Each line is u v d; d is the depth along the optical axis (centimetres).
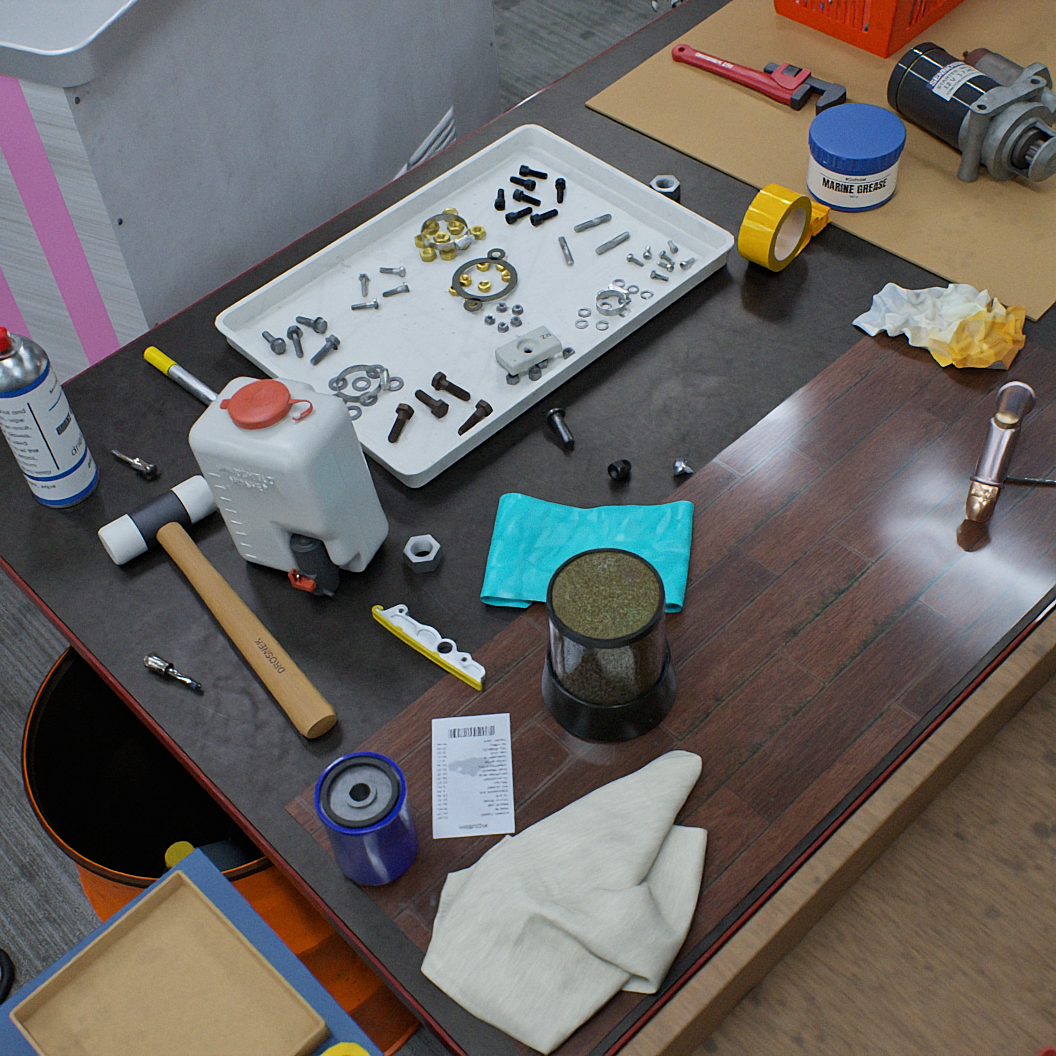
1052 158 153.8
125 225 173.8
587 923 104.3
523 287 154.5
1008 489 132.3
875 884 98.1
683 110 173.0
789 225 154.0
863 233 156.2
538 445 140.1
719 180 164.5
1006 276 150.3
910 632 123.0
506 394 144.3
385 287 156.1
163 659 125.6
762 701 119.7
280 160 201.0
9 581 239.0
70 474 136.7
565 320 150.7
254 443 118.7
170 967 102.9
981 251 153.0
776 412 140.6
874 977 94.0
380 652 125.7
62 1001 101.8
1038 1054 88.6
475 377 146.2
